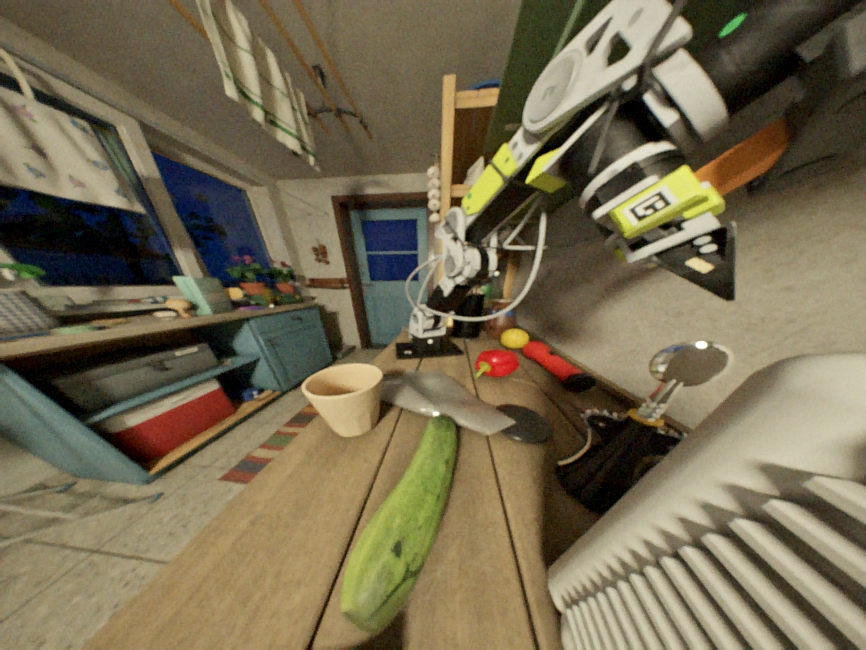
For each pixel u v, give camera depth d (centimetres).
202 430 97.1
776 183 13.2
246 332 112.8
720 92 10.7
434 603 11.2
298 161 141.3
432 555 13.2
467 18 65.1
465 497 16.8
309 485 17.8
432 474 15.6
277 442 99.8
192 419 92.9
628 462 14.2
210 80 85.2
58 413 57.6
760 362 18.2
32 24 66.9
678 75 10.8
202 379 92.7
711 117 11.3
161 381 83.3
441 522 15.1
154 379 81.3
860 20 6.8
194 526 65.8
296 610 11.0
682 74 10.7
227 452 94.7
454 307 42.7
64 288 83.4
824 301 15.3
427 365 44.2
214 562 12.9
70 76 77.0
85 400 65.9
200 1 48.6
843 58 7.1
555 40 35.6
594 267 40.0
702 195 8.8
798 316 16.4
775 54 9.4
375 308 234.9
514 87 44.1
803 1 8.4
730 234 10.9
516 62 39.2
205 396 97.2
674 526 5.3
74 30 68.4
